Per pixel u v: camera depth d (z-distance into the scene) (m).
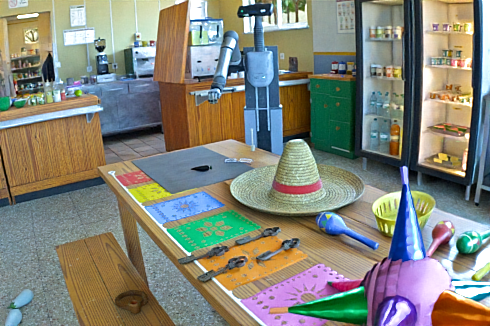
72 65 5.258
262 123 2.537
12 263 2.117
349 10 4.031
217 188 1.352
